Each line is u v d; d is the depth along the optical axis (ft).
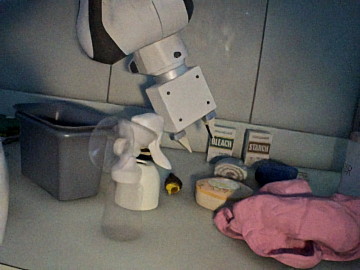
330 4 3.674
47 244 1.913
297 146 3.906
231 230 2.345
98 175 2.541
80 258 1.845
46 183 2.497
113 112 3.953
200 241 2.192
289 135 3.890
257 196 2.151
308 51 3.784
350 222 1.948
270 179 3.141
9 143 3.401
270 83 3.872
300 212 1.963
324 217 1.942
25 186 2.561
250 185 3.218
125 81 3.957
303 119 3.921
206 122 2.663
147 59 2.378
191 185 3.045
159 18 2.018
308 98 3.876
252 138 3.617
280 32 3.766
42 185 2.536
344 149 3.881
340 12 3.682
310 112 3.902
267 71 3.851
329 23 3.713
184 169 3.399
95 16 1.820
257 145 3.634
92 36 1.935
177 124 2.472
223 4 3.748
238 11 3.753
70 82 3.992
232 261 2.016
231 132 3.605
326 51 3.771
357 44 3.733
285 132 3.886
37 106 2.792
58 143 2.320
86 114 2.731
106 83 3.972
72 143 2.325
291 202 2.010
